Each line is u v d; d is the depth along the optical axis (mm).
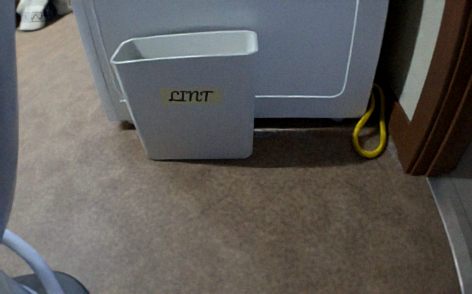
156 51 563
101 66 609
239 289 442
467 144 512
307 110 671
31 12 1431
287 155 647
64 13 1631
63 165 657
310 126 711
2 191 208
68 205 571
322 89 630
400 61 612
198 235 519
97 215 553
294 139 681
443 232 468
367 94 629
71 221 542
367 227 504
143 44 552
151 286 448
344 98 641
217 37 542
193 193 587
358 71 591
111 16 528
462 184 543
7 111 148
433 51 439
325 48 562
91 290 437
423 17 477
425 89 484
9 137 165
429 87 468
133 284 450
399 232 486
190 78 502
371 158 625
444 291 381
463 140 499
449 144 496
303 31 540
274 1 503
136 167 644
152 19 535
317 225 518
